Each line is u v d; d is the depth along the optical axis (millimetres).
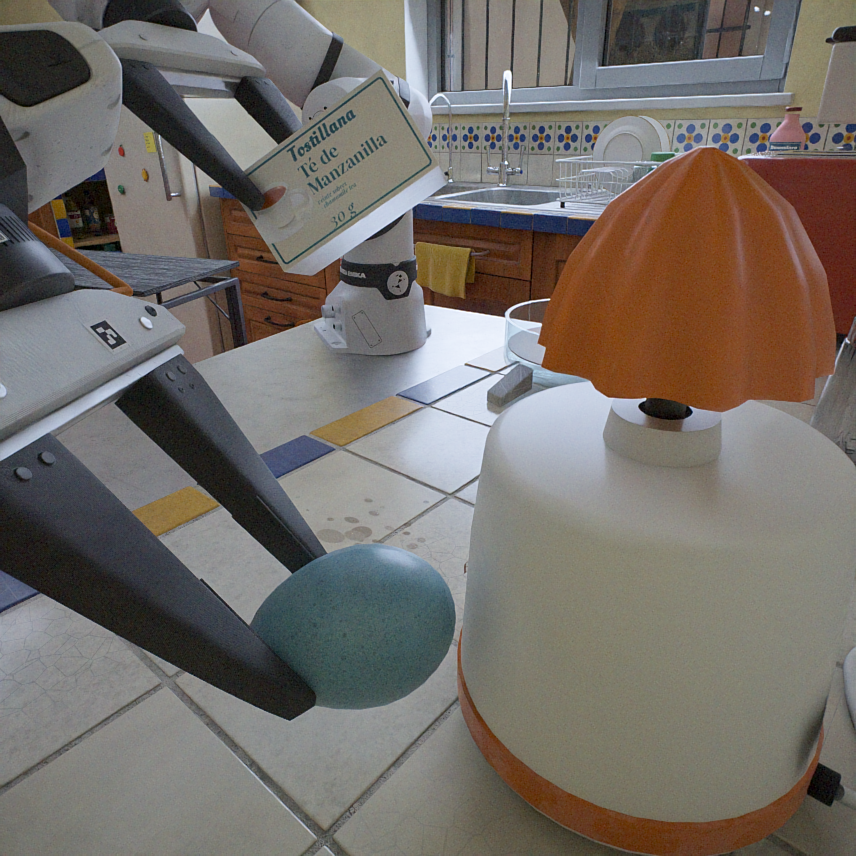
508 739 235
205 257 2781
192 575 205
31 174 232
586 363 197
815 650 196
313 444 528
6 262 194
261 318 2792
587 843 236
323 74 919
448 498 452
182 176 2616
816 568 184
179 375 264
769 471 209
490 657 235
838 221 672
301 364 989
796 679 196
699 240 176
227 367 984
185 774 265
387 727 283
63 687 307
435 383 642
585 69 2206
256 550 400
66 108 208
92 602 181
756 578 179
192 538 413
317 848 238
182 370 267
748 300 174
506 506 212
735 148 1887
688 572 179
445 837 239
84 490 188
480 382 642
